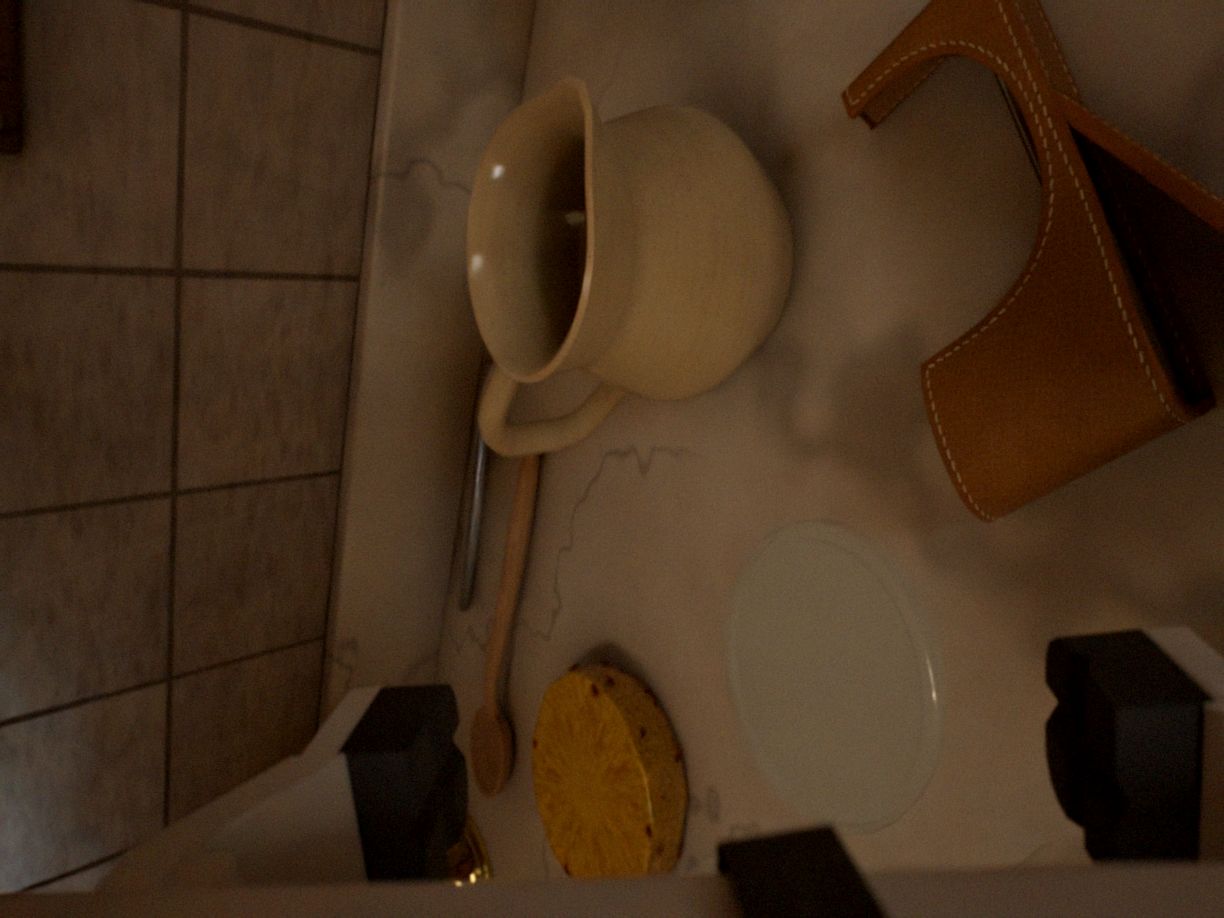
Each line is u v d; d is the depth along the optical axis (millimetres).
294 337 468
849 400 335
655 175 292
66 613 440
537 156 316
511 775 554
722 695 401
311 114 429
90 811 492
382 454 520
